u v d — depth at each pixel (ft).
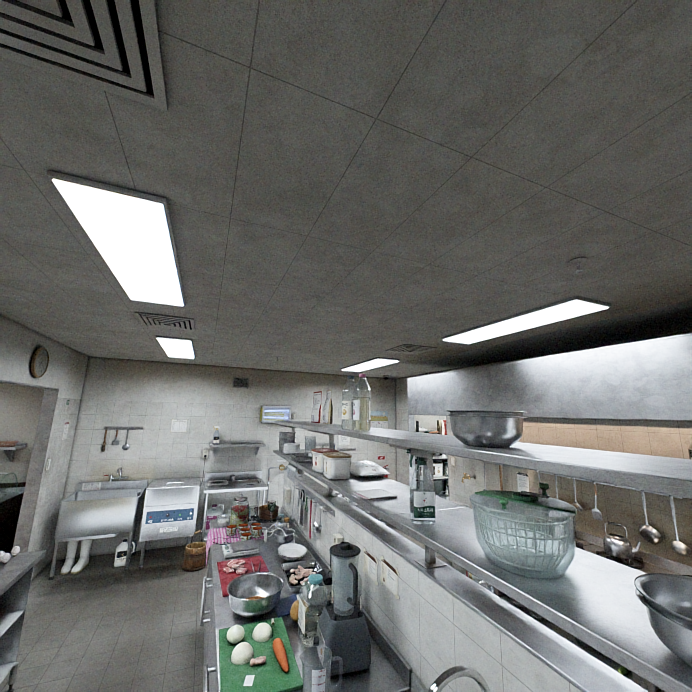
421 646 4.118
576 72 2.262
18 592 7.664
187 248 4.852
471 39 2.079
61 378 12.659
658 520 8.624
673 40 2.058
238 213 3.965
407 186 3.427
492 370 10.637
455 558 3.120
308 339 10.646
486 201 3.635
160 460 15.626
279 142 2.908
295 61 2.234
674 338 6.525
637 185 3.332
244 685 4.080
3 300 7.450
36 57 2.224
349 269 5.425
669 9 1.904
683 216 3.816
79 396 14.646
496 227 4.127
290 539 8.643
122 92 2.441
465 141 2.850
